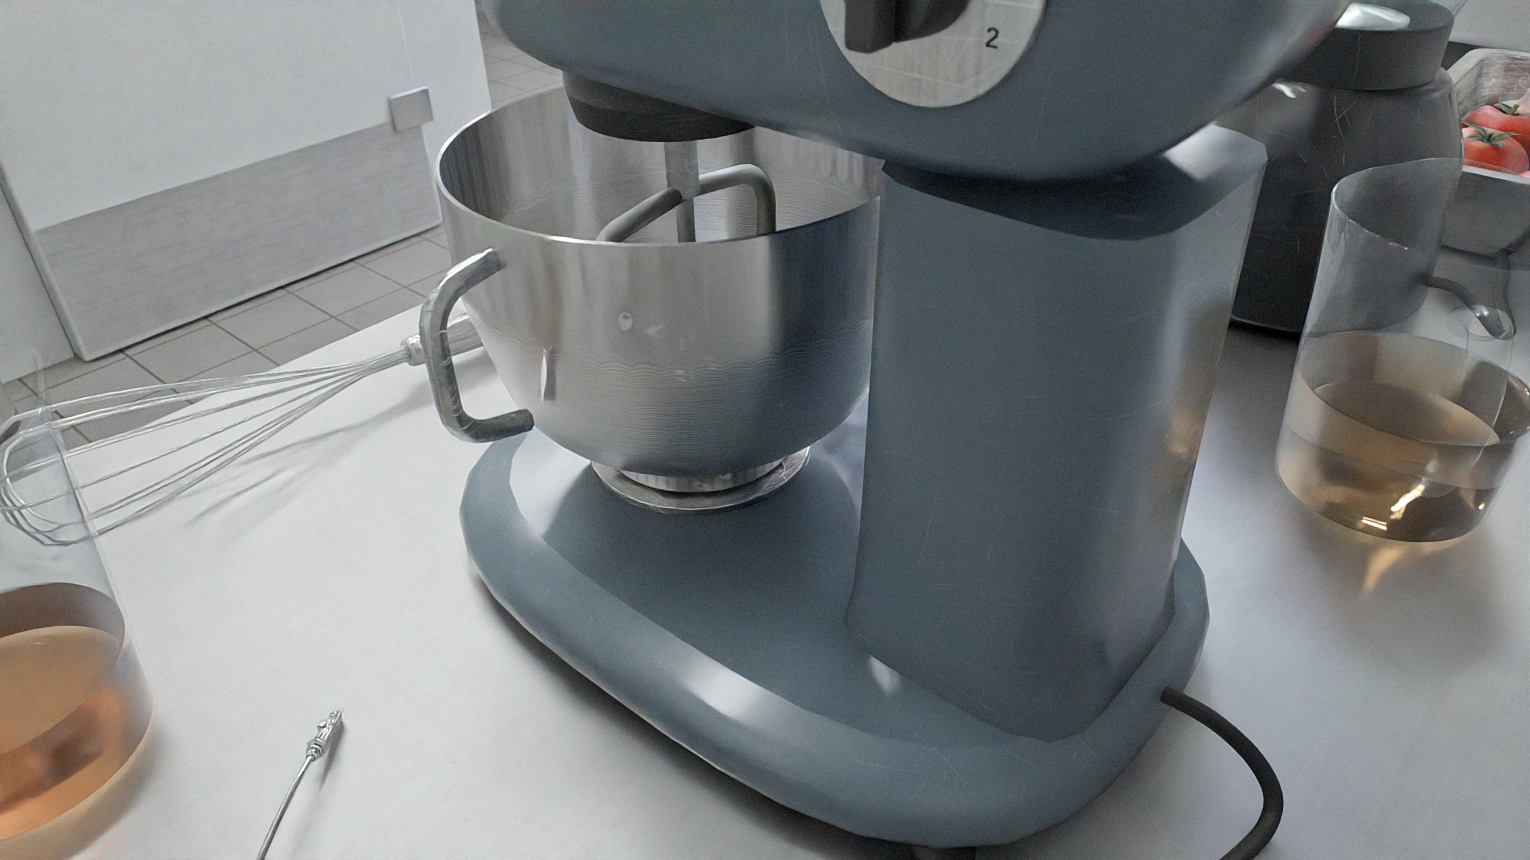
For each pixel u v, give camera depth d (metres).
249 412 0.641
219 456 0.565
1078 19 0.259
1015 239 0.303
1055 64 0.268
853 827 0.384
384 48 2.718
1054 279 0.301
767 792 0.398
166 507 0.569
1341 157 0.618
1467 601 0.491
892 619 0.410
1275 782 0.397
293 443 0.614
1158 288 0.301
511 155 0.510
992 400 0.334
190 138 2.445
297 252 2.737
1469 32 1.118
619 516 0.497
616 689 0.435
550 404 0.436
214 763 0.432
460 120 3.046
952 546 0.373
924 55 0.286
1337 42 0.608
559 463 0.532
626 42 0.360
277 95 2.558
